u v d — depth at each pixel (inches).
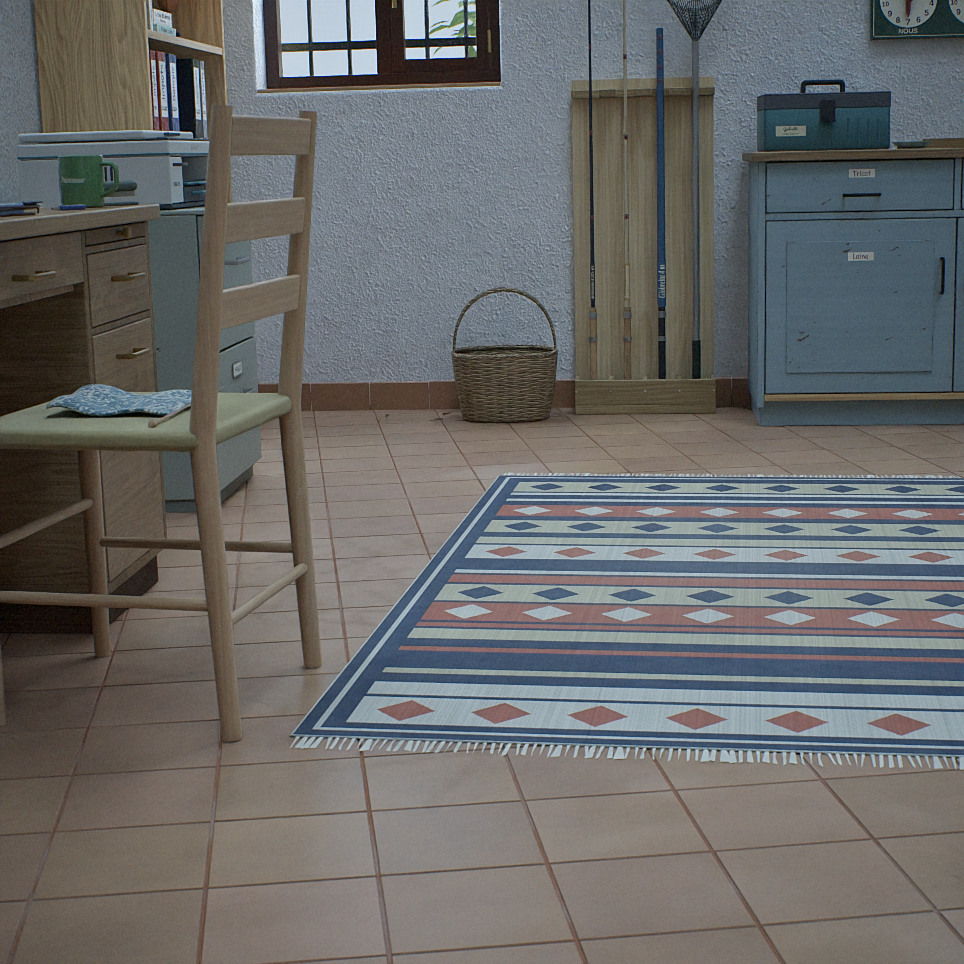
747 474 169.38
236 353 164.20
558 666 106.80
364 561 136.69
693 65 204.67
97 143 152.55
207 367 90.57
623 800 84.63
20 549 116.13
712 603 120.78
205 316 89.99
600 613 118.92
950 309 193.21
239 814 84.03
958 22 202.94
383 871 76.86
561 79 209.67
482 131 211.81
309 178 102.06
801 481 164.47
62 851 79.93
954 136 206.55
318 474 175.36
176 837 81.33
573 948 68.89
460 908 72.84
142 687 104.98
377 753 92.28
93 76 177.00
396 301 217.00
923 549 135.33
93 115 177.80
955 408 196.34
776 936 69.43
